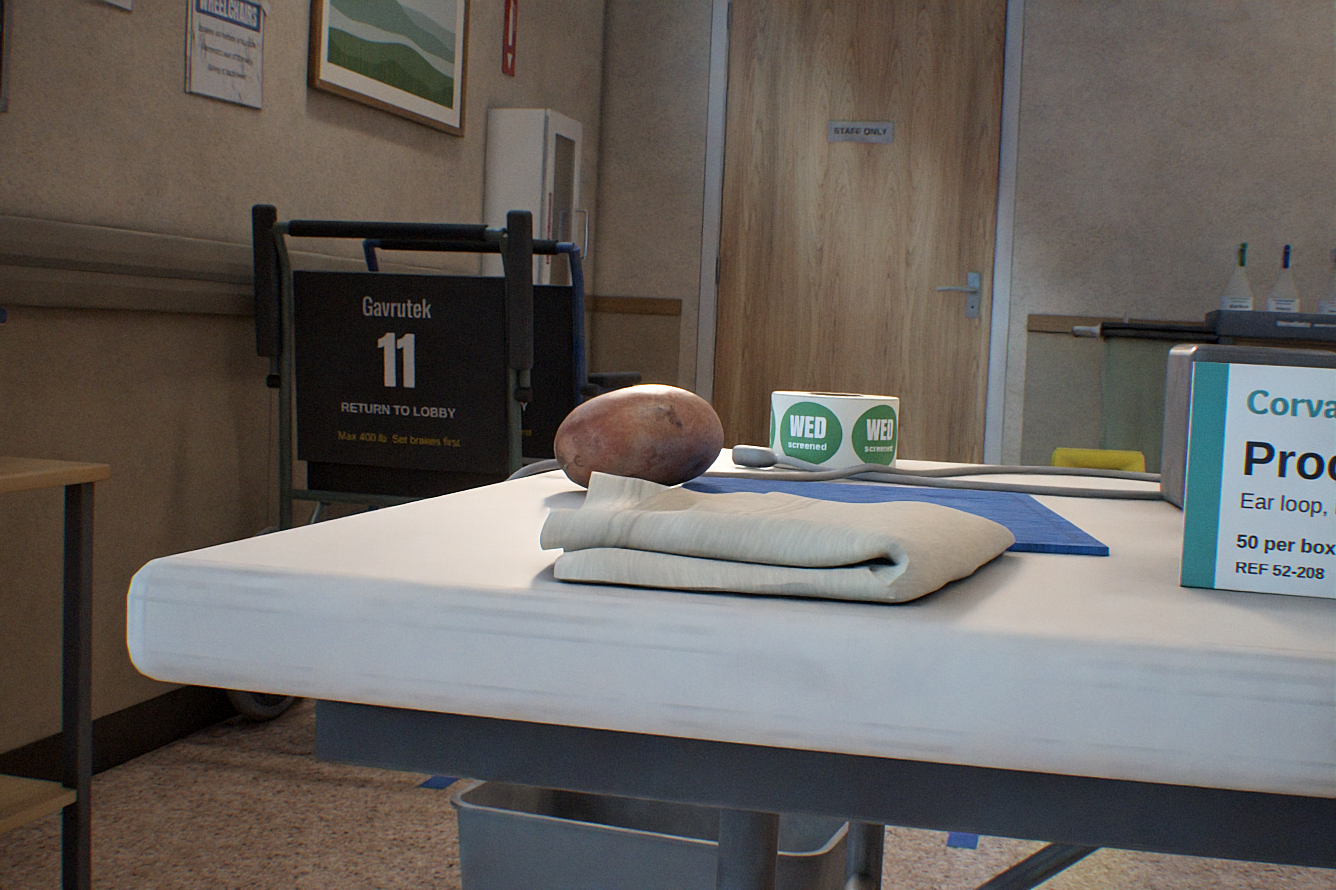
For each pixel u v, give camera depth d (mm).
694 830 1740
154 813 2711
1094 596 587
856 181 5538
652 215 5692
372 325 3218
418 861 2542
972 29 5419
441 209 4361
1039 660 501
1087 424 5389
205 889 2361
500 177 4649
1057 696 498
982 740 505
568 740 576
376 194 3956
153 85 2976
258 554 598
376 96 3893
